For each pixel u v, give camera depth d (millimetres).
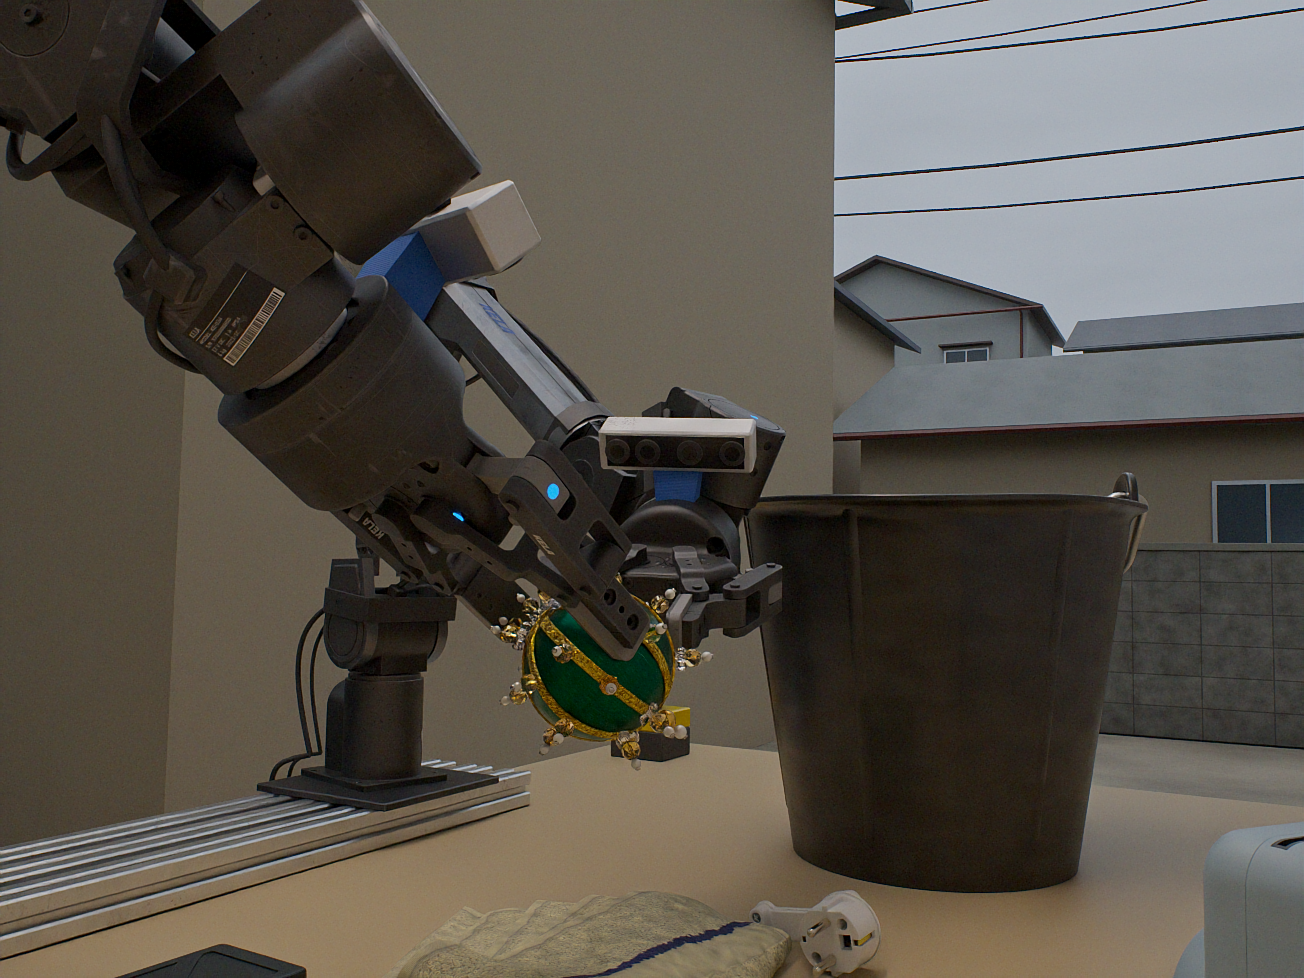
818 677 776
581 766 1194
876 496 725
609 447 645
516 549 403
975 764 732
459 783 899
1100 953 624
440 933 594
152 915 662
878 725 748
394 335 365
